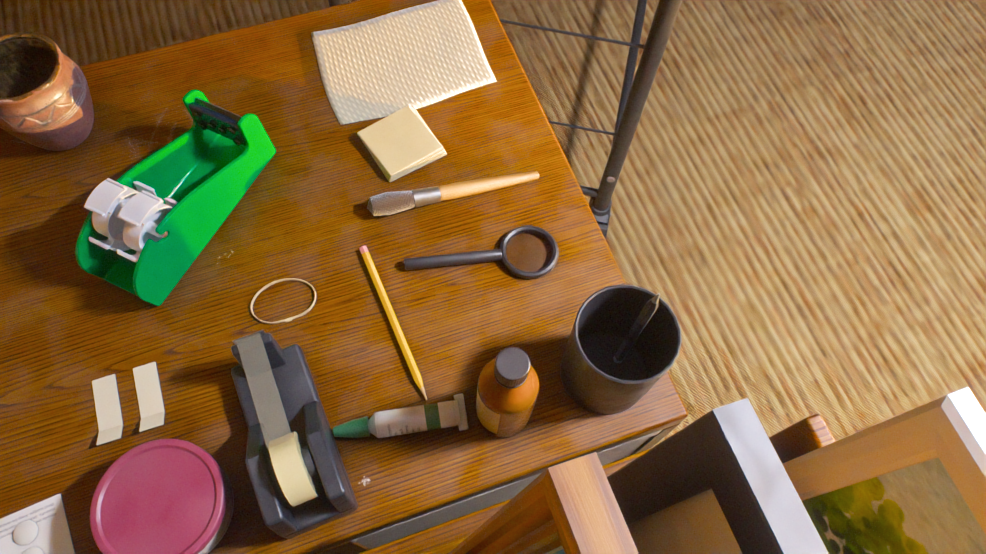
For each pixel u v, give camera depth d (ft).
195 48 2.481
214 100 2.392
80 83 2.154
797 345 4.680
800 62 5.658
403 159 2.268
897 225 5.070
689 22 5.801
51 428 1.935
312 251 2.172
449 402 1.931
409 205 2.198
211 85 2.418
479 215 2.237
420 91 2.423
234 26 5.668
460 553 1.239
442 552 1.480
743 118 5.420
